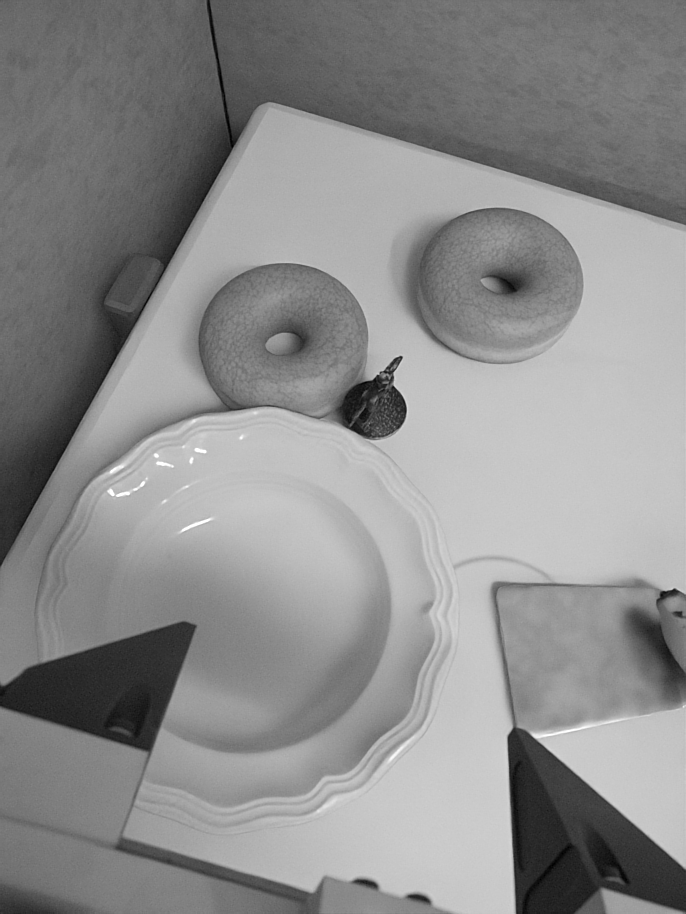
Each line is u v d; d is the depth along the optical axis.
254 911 0.126
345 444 0.371
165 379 0.426
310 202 0.472
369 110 0.541
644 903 0.155
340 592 0.374
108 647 0.181
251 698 0.355
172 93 0.505
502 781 0.350
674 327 0.440
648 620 0.375
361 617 0.366
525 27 0.442
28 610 0.378
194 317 0.441
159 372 0.427
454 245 0.411
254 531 0.385
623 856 0.172
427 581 0.349
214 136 0.592
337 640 0.365
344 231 0.464
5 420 0.449
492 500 0.401
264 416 0.376
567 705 0.357
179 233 0.592
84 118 0.421
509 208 0.426
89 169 0.443
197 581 0.376
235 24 0.516
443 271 0.406
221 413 0.376
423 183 0.478
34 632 0.374
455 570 0.387
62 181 0.421
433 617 0.340
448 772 0.351
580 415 0.419
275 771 0.323
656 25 0.413
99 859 0.125
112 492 0.362
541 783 0.192
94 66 0.413
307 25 0.496
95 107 0.427
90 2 0.391
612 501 0.401
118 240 0.504
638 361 0.432
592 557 0.390
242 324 0.394
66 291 0.464
